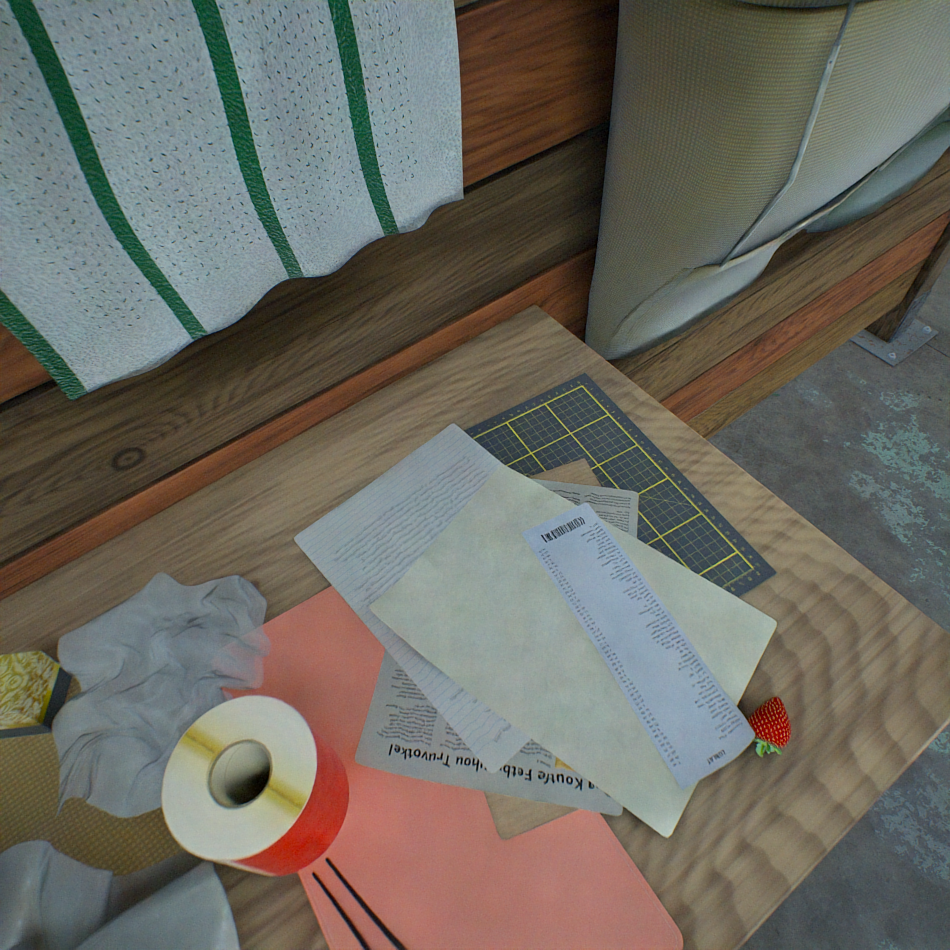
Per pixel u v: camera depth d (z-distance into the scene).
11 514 0.585
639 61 0.572
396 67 0.417
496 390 0.757
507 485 0.670
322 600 0.612
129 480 0.638
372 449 0.718
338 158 0.445
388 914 0.469
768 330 1.384
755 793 0.505
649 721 0.534
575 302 0.895
